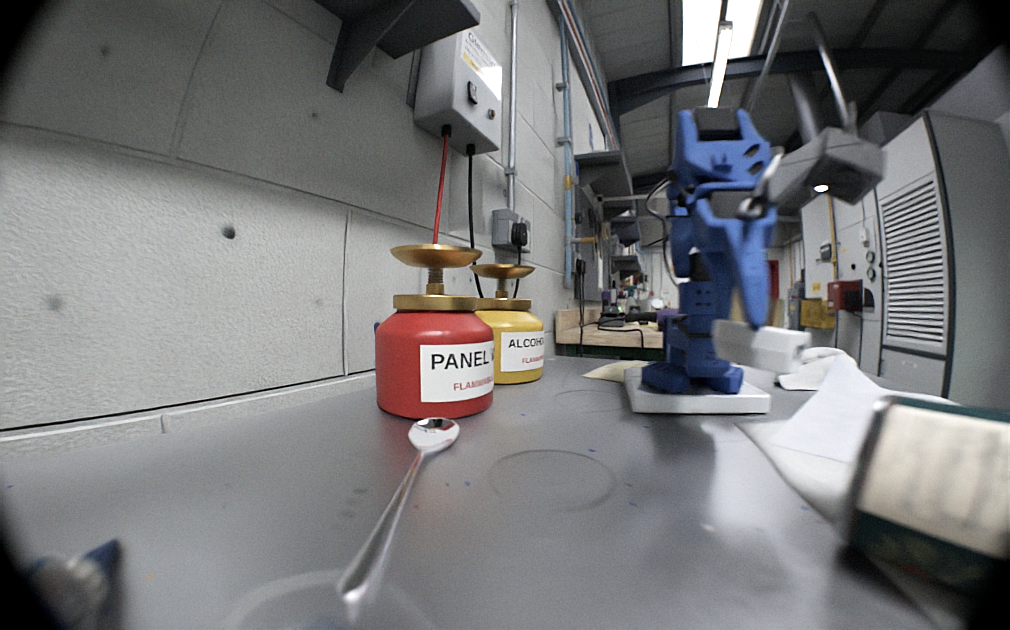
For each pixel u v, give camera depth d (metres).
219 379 0.252
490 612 0.082
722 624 0.066
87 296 0.141
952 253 1.109
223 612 0.058
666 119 5.131
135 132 0.160
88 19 0.087
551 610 0.083
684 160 0.206
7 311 0.081
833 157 0.131
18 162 0.076
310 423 0.235
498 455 0.208
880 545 0.058
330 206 0.372
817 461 0.153
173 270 0.211
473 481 0.172
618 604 0.083
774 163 0.139
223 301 0.258
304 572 0.087
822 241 3.111
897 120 1.767
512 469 0.188
